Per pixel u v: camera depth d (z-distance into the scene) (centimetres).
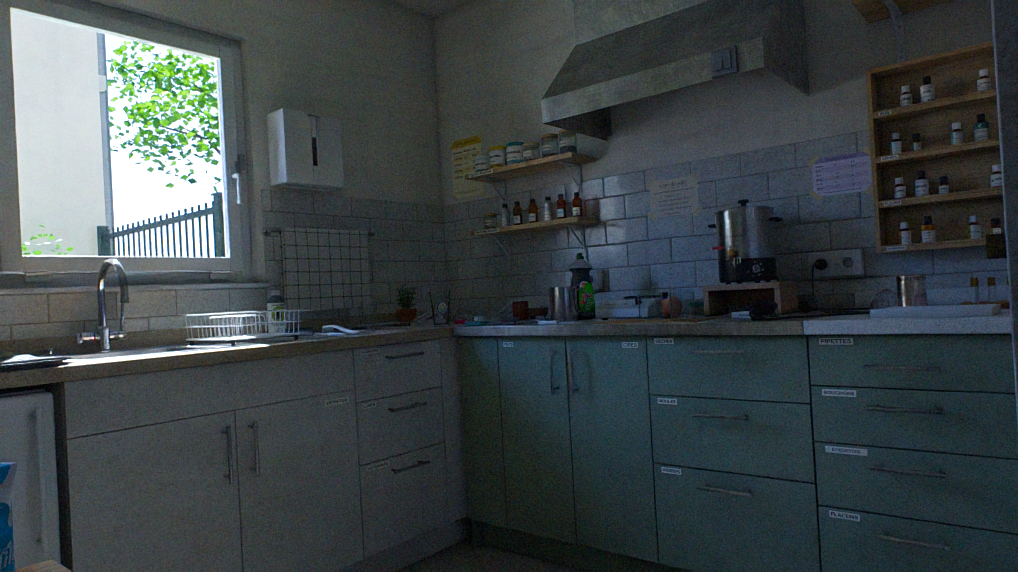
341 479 229.6
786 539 192.0
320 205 297.6
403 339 250.0
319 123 284.8
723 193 259.4
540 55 313.4
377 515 240.6
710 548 206.6
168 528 185.5
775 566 194.2
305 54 295.8
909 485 172.1
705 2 240.8
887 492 175.3
